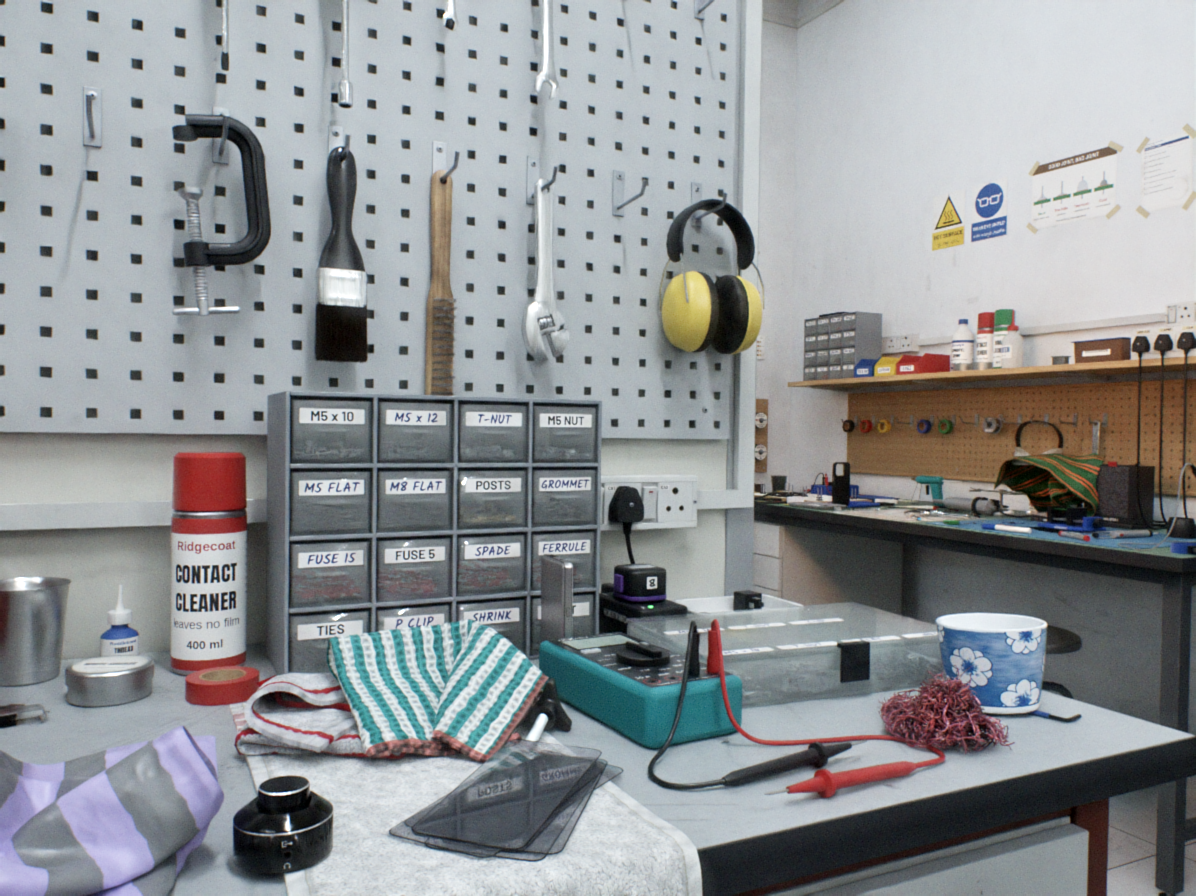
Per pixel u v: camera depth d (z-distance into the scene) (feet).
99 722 2.296
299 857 1.510
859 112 12.417
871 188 12.206
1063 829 2.319
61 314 2.852
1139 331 8.052
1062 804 2.085
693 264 3.879
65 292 2.855
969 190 10.755
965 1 10.819
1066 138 9.626
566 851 1.596
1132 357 8.109
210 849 1.619
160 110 2.962
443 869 1.520
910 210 11.583
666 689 2.168
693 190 3.862
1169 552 6.539
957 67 10.922
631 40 3.721
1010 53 10.253
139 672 2.473
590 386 3.676
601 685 2.323
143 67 2.937
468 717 2.102
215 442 3.117
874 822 1.831
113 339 2.917
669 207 3.820
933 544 8.430
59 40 2.832
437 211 3.319
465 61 3.412
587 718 2.383
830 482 11.949
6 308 2.787
